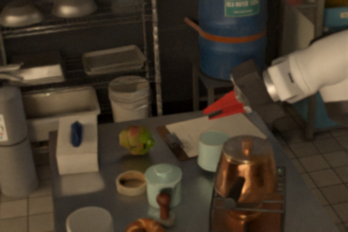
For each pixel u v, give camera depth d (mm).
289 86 1027
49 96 3557
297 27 3488
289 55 1076
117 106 3408
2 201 3128
